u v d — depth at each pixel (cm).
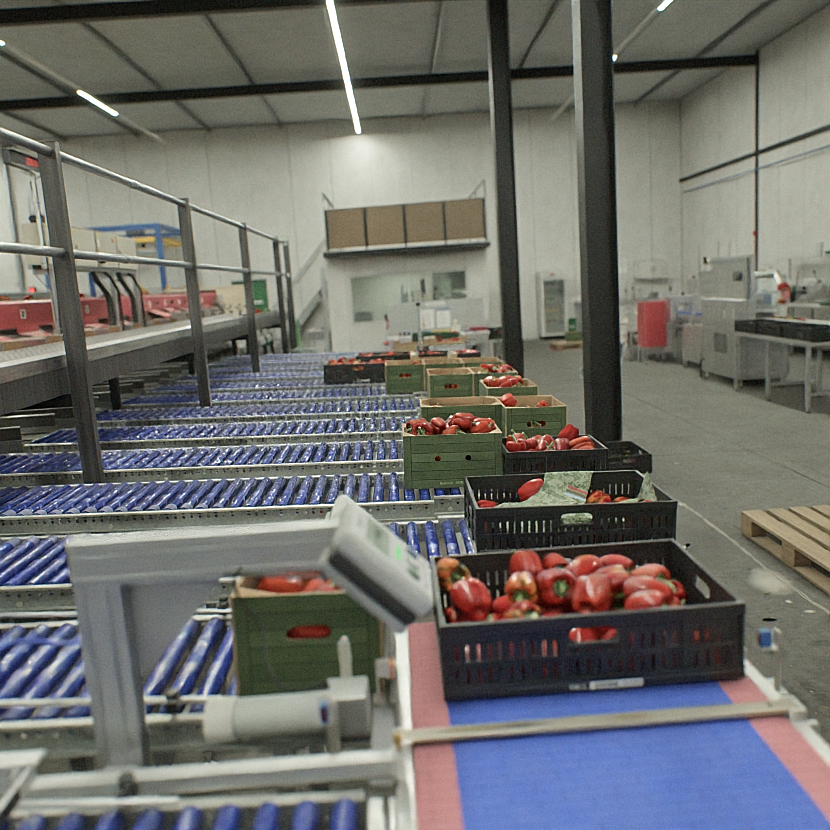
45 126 1880.9
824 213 1415.7
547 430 380.5
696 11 1350.9
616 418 737.2
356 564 127.5
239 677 158.6
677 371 1297.2
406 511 305.9
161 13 1111.8
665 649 155.0
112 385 582.9
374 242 1487.7
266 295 2112.9
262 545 134.0
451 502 316.6
